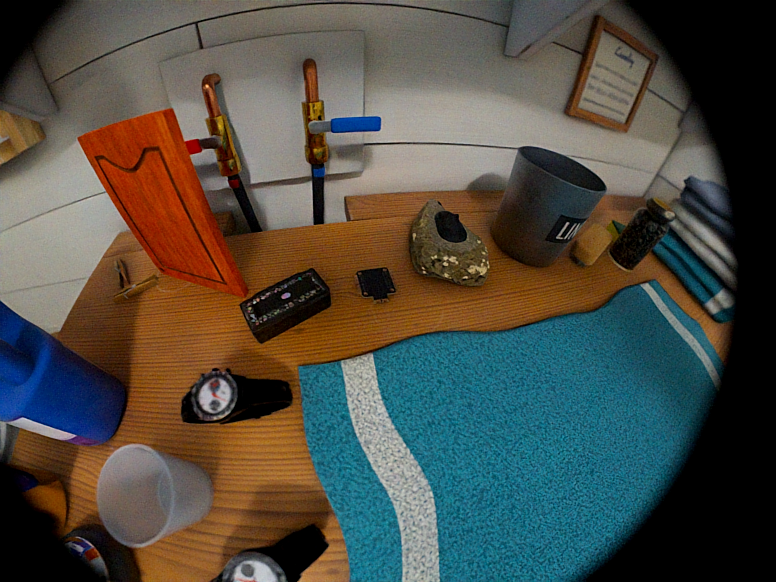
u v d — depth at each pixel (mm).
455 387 195
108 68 197
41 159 242
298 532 121
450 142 364
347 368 210
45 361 108
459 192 427
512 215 280
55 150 243
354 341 236
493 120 337
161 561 97
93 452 145
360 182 405
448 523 123
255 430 179
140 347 227
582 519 101
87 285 291
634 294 243
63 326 238
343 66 253
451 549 109
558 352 206
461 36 241
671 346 182
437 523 124
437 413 181
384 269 294
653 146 358
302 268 303
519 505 122
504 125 343
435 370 207
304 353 228
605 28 188
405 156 378
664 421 129
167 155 148
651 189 456
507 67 271
